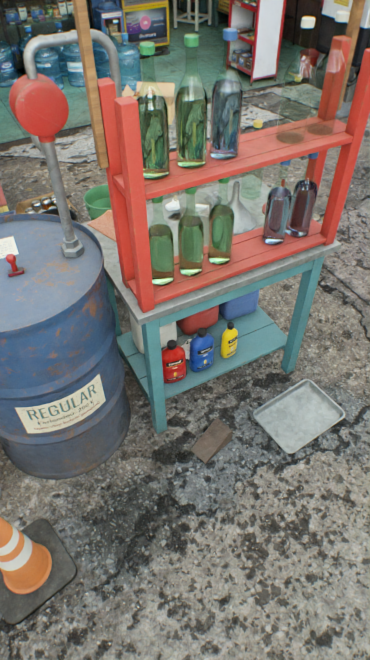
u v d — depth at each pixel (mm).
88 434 1700
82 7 923
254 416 2000
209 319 2137
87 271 1399
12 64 4733
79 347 1399
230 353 2037
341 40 1263
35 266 1417
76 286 1352
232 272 1489
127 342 2120
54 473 1811
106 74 5083
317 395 2111
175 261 1530
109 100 1066
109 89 1050
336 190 1488
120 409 1842
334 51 1296
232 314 2186
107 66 5268
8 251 1468
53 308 1289
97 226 1728
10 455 1826
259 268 1557
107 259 1596
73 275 1386
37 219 1595
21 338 1241
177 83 4875
